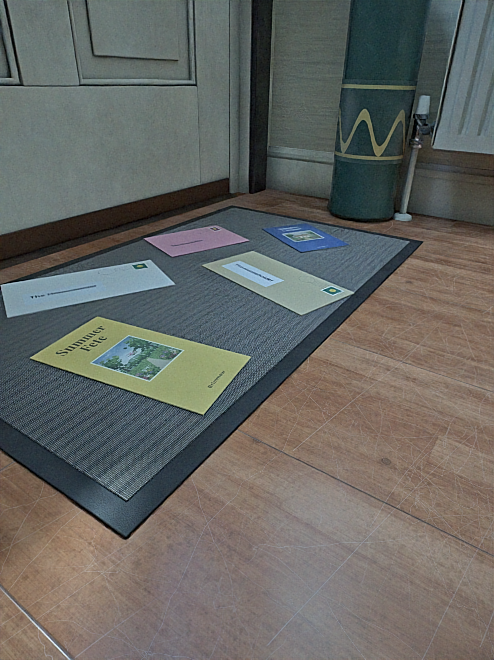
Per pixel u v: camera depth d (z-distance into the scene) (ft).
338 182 3.147
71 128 2.445
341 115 2.980
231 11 3.193
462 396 1.434
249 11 3.228
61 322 1.775
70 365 1.505
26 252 2.419
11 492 1.069
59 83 2.318
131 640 0.795
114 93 2.603
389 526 1.009
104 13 2.433
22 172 2.294
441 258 2.552
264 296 2.012
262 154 3.781
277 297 2.003
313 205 3.559
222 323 1.797
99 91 2.520
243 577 0.899
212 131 3.399
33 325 1.749
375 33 2.625
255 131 3.602
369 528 1.004
